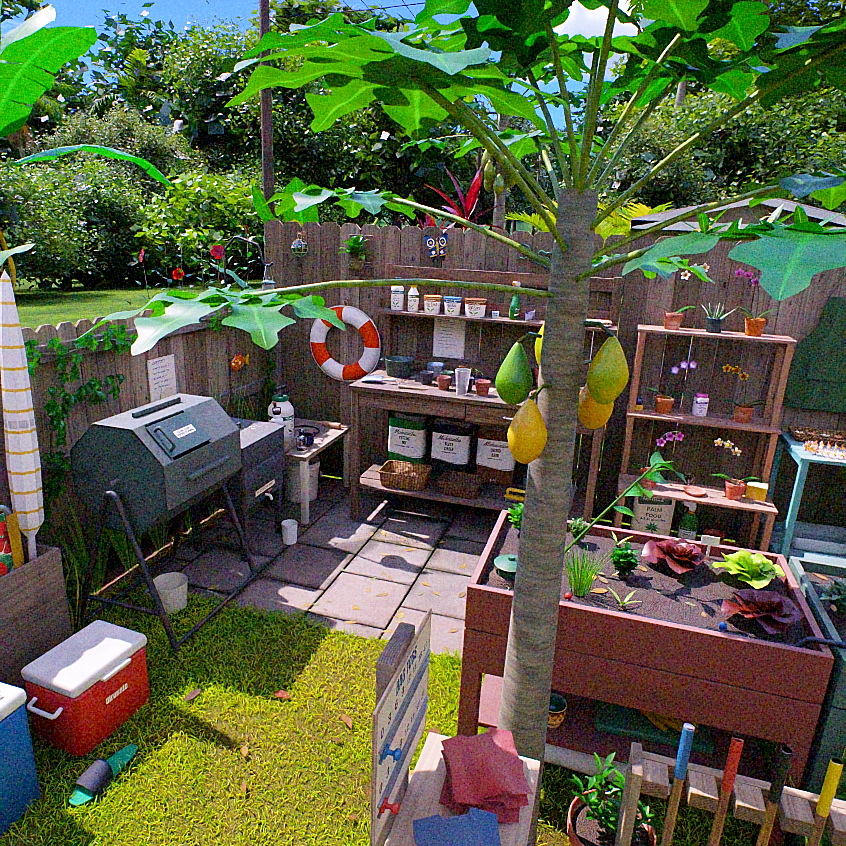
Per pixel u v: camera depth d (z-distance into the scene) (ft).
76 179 64.790
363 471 15.031
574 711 7.285
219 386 13.118
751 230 2.190
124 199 66.284
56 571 8.290
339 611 10.003
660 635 5.878
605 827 5.825
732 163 67.822
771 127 61.046
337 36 3.992
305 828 6.360
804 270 1.870
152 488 8.375
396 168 129.361
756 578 6.642
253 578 10.652
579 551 7.387
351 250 13.108
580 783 5.812
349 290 13.903
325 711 7.937
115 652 7.396
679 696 5.986
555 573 4.992
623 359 4.361
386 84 3.007
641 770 4.718
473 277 12.864
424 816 3.830
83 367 9.664
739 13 4.064
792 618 5.837
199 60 88.860
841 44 3.125
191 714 7.795
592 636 6.085
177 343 11.689
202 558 11.399
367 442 14.790
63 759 6.983
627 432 11.927
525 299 12.838
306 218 18.683
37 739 7.321
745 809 4.538
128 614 9.700
